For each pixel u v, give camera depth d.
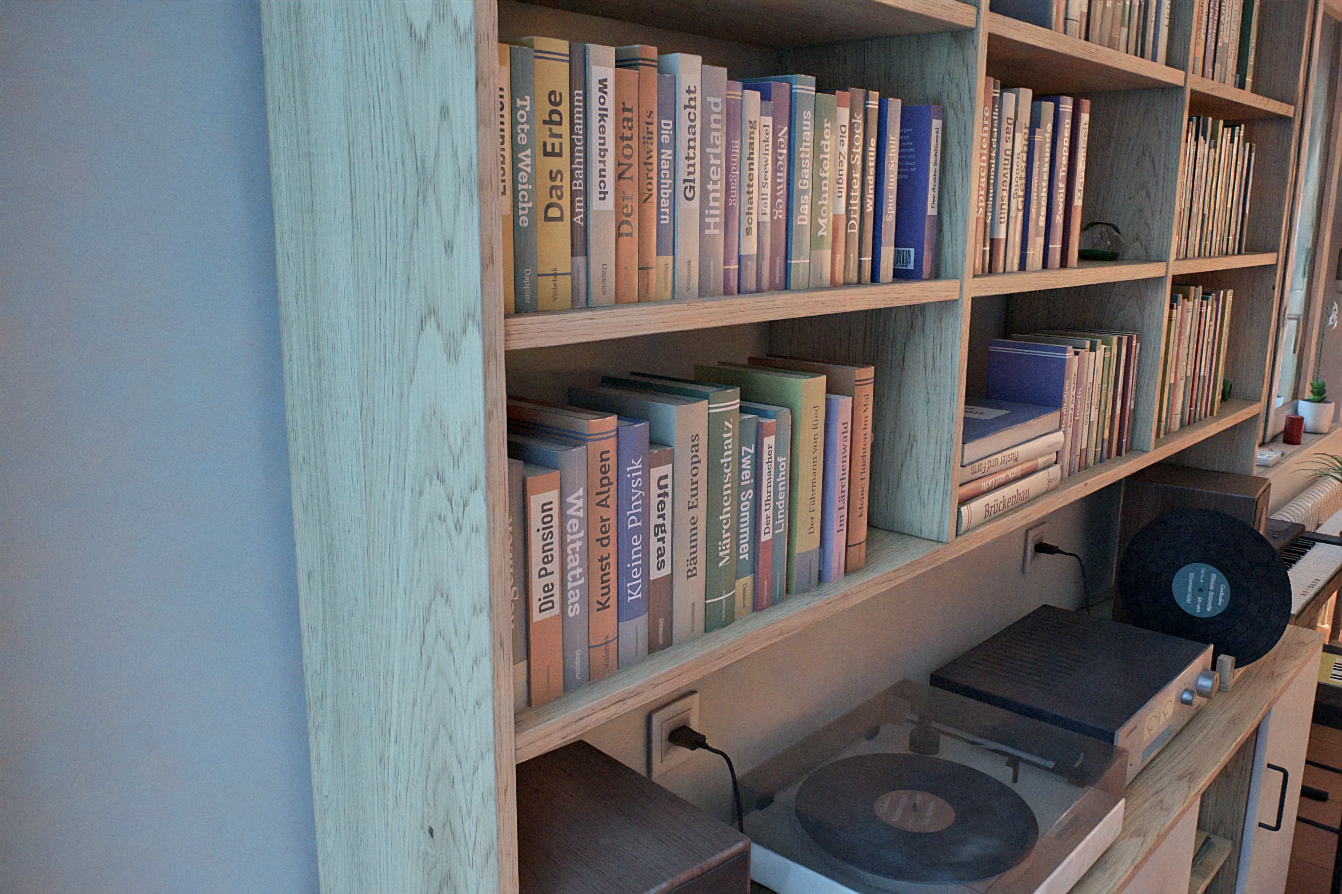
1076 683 1.689
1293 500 3.625
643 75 0.820
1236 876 2.020
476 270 0.701
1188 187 1.762
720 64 1.228
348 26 0.754
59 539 0.800
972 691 1.675
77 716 0.829
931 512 1.255
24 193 0.749
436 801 0.832
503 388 0.727
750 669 1.451
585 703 0.840
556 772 1.032
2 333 0.752
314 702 0.940
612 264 0.822
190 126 0.826
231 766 0.932
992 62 1.383
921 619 1.798
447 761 0.813
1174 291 1.883
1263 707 1.875
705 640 0.964
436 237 0.723
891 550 1.223
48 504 0.791
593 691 0.861
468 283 0.708
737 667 1.428
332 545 0.877
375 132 0.752
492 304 0.710
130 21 0.783
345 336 0.817
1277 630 1.889
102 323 0.801
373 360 0.796
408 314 0.758
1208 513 1.945
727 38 1.214
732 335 1.317
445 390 0.743
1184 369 1.886
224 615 0.907
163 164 0.816
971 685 1.680
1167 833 1.515
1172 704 1.706
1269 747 1.967
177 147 0.822
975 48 1.134
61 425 0.790
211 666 0.905
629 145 0.821
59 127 0.759
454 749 0.804
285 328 0.874
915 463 1.259
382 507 0.818
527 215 0.753
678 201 0.868
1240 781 1.974
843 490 1.103
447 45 0.686
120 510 0.831
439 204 0.716
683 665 0.917
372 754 0.886
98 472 0.814
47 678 0.808
